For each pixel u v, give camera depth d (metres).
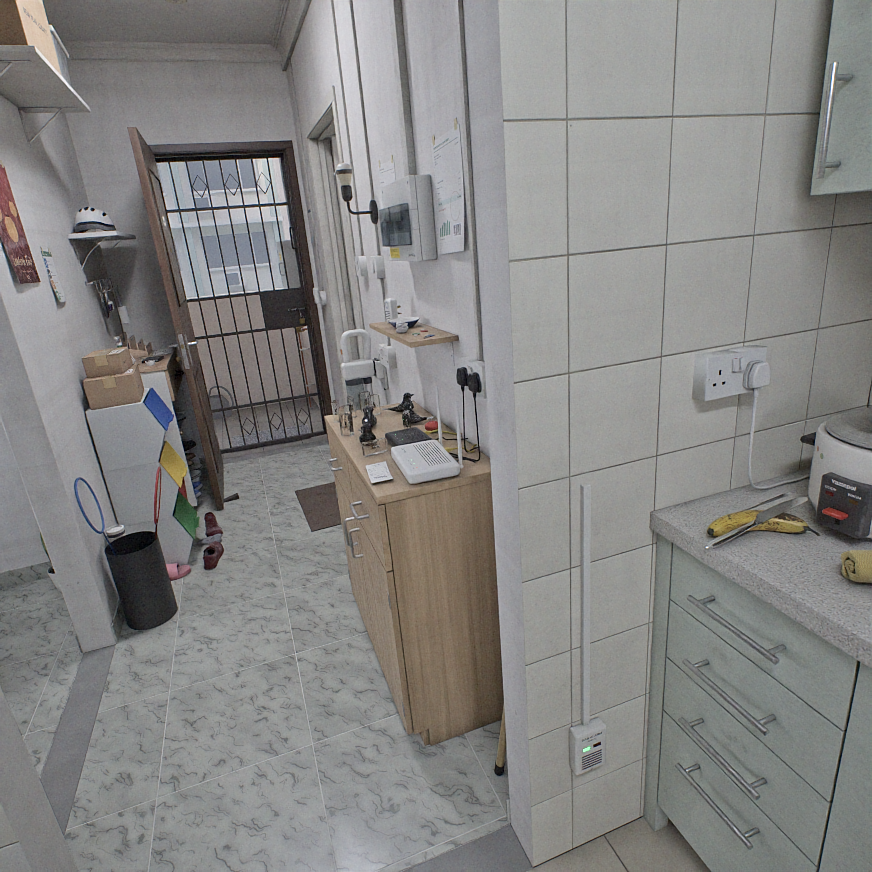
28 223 2.258
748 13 0.927
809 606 0.850
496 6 0.798
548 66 0.841
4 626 2.482
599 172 0.916
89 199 3.451
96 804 1.624
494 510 1.165
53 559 2.131
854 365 1.253
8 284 1.925
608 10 0.848
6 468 2.651
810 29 0.975
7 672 2.194
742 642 1.018
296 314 4.191
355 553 2.026
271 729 1.826
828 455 1.007
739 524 1.043
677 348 1.071
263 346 5.522
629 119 0.909
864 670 0.807
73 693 2.056
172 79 3.424
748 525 1.032
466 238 1.481
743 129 0.986
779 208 1.060
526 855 1.395
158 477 2.250
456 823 1.484
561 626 1.172
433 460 1.516
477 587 1.602
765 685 0.986
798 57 0.983
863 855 0.865
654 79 0.903
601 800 1.382
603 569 1.167
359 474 1.597
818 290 1.153
